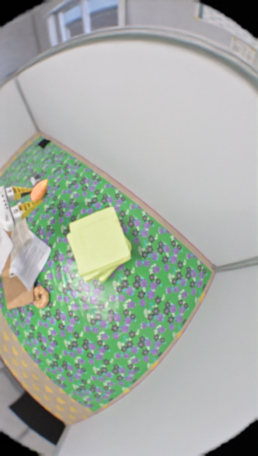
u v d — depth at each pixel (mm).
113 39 114
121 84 224
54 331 420
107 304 464
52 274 497
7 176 688
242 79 59
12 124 599
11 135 653
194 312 443
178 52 94
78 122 462
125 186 615
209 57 68
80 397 307
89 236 400
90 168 664
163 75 154
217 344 228
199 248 511
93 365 378
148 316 447
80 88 296
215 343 237
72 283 487
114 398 314
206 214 358
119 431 128
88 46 145
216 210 315
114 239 391
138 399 258
